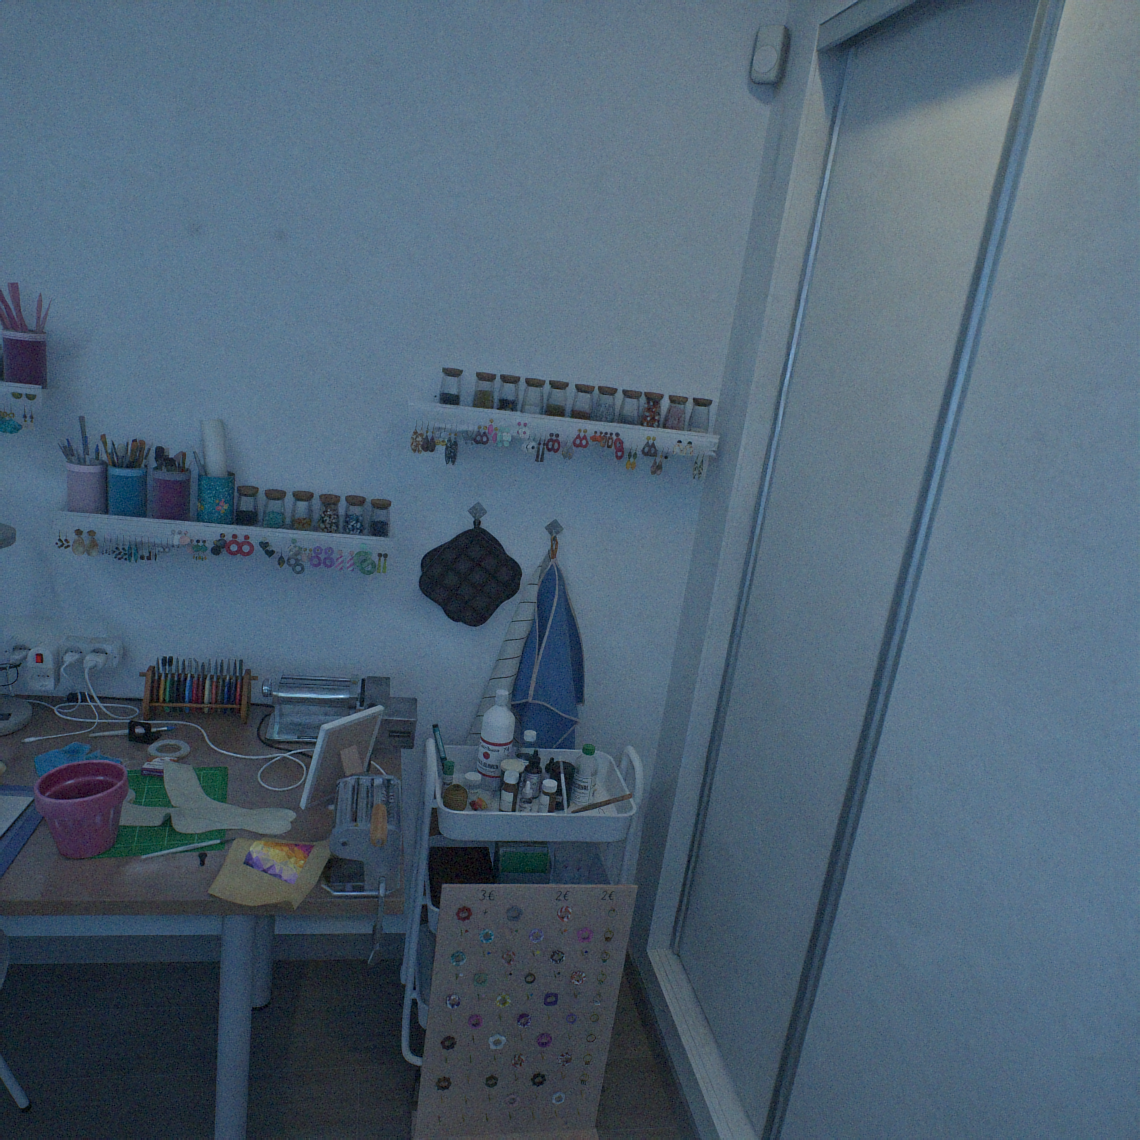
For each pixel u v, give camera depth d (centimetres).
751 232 206.1
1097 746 102.1
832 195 182.0
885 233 161.3
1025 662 114.2
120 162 181.6
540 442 203.2
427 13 183.6
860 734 148.0
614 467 218.5
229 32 178.5
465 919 177.8
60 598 204.3
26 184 179.8
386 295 197.9
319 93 184.3
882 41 167.3
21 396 181.5
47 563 201.6
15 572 201.0
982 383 126.4
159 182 183.9
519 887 179.4
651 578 228.7
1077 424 108.6
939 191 146.2
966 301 129.4
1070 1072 102.4
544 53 189.5
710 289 210.1
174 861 157.1
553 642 218.8
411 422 197.0
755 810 195.5
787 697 184.9
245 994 171.2
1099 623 103.1
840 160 179.8
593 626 229.7
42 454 194.9
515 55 188.7
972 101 139.5
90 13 173.5
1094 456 105.7
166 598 208.5
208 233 188.1
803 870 173.1
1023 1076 109.3
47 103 176.5
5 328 180.9
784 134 189.5
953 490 130.9
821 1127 152.9
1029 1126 107.8
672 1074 211.8
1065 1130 102.5
